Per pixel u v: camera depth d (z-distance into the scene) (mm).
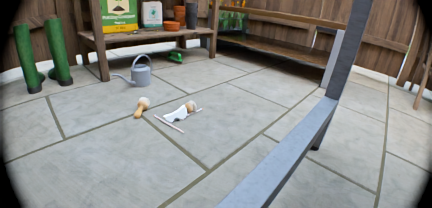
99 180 533
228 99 1062
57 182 502
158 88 1112
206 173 603
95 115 816
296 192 561
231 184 571
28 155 567
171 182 559
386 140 834
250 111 966
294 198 542
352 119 983
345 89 1374
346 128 899
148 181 554
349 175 630
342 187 583
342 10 1793
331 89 627
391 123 981
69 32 1230
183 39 1938
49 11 1116
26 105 826
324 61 1381
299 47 1773
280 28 2299
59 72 989
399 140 837
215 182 573
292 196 548
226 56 1875
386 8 1529
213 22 1609
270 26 2368
